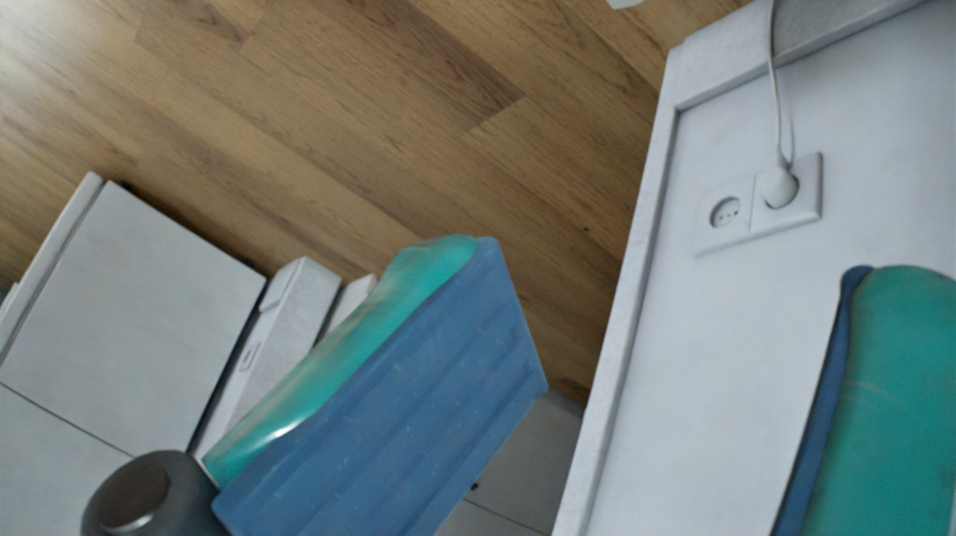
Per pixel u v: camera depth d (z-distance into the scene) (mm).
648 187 844
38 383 1633
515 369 88
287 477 63
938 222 503
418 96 1246
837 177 622
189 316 1929
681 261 744
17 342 1623
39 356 1651
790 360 562
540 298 1742
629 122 1136
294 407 67
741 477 539
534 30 1034
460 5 1036
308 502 64
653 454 629
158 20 1267
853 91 657
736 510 524
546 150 1264
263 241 1969
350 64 1225
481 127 1266
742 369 600
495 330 84
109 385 1748
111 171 1906
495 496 1952
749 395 578
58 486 1598
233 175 1699
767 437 540
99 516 60
